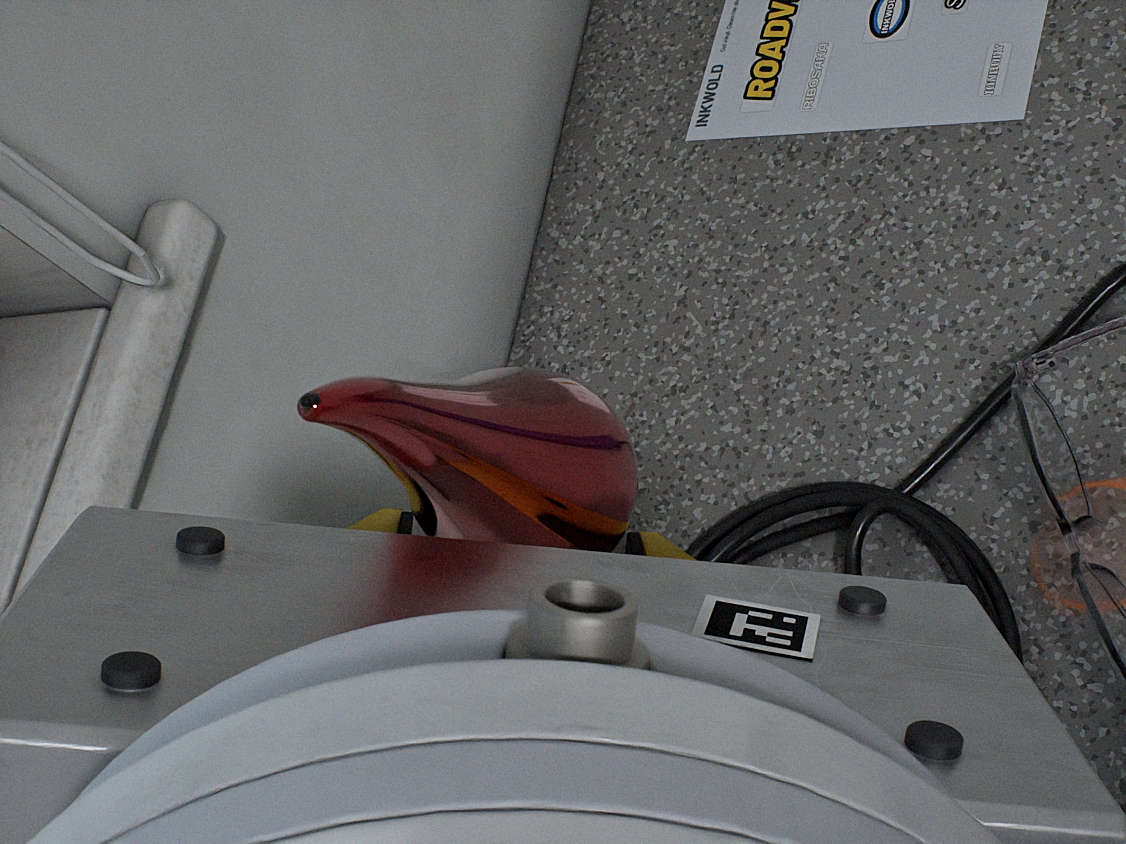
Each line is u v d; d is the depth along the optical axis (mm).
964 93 668
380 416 193
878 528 601
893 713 183
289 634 187
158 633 184
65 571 198
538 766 101
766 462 637
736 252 690
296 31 616
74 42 524
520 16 751
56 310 547
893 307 640
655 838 94
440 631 129
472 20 717
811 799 104
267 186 599
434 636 128
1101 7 654
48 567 199
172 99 560
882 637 204
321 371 621
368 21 654
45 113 512
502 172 733
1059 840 165
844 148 686
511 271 736
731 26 748
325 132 629
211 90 576
